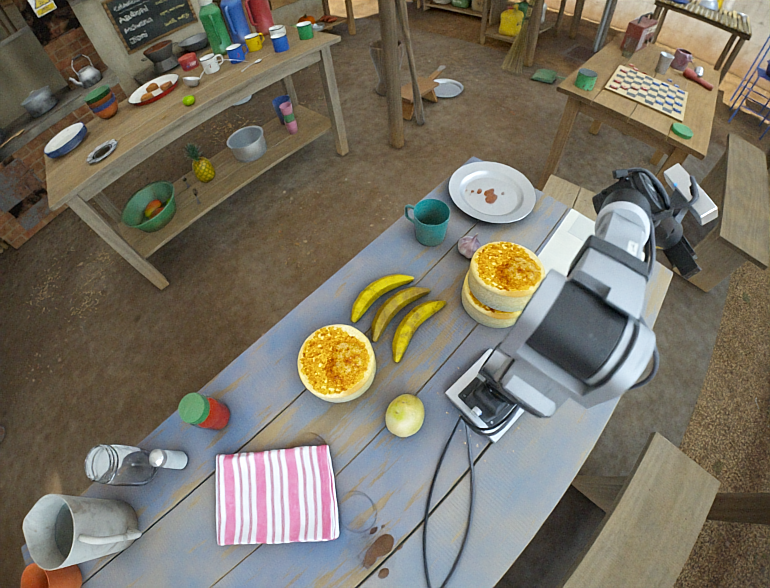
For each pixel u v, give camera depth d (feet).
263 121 8.523
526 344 0.815
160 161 8.102
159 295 5.520
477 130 7.357
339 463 1.780
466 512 1.552
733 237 3.392
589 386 0.714
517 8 9.386
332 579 1.402
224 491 1.655
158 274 5.362
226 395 2.066
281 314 5.092
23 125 6.270
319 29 10.812
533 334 0.721
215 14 4.725
